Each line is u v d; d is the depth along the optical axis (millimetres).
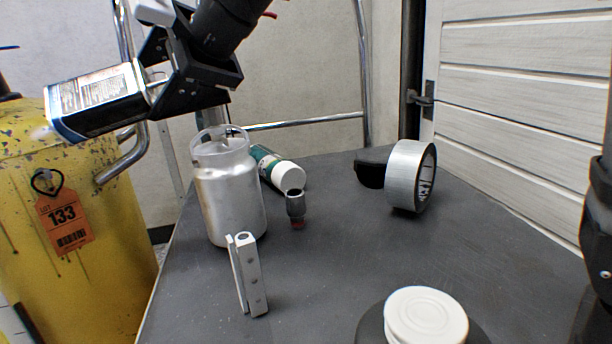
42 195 452
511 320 329
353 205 579
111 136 593
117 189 588
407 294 214
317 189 654
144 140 542
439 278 395
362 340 212
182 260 474
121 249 592
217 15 314
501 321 330
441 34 834
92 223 535
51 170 455
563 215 589
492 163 740
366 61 838
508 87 660
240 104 1306
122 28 479
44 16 1042
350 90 1400
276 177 620
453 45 797
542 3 557
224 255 475
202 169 451
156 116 382
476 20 715
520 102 638
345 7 1268
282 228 530
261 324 355
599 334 260
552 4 541
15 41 1046
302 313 363
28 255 475
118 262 586
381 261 433
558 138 573
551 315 330
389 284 393
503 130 692
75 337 547
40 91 1116
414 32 934
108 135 579
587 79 511
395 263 427
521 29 607
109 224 566
